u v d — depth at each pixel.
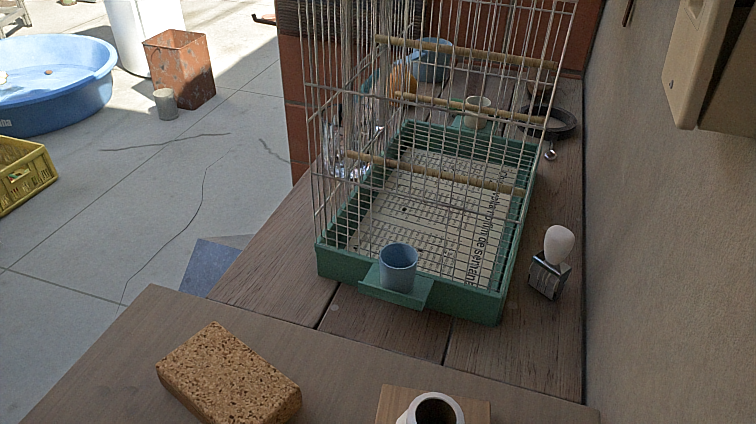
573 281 0.620
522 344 0.543
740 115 0.251
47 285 1.665
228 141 2.429
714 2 0.226
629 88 0.616
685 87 0.256
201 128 2.524
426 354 0.531
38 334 1.507
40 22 3.754
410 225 0.683
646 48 0.568
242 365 0.412
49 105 2.370
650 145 0.464
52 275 1.702
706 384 0.259
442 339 0.546
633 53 0.640
